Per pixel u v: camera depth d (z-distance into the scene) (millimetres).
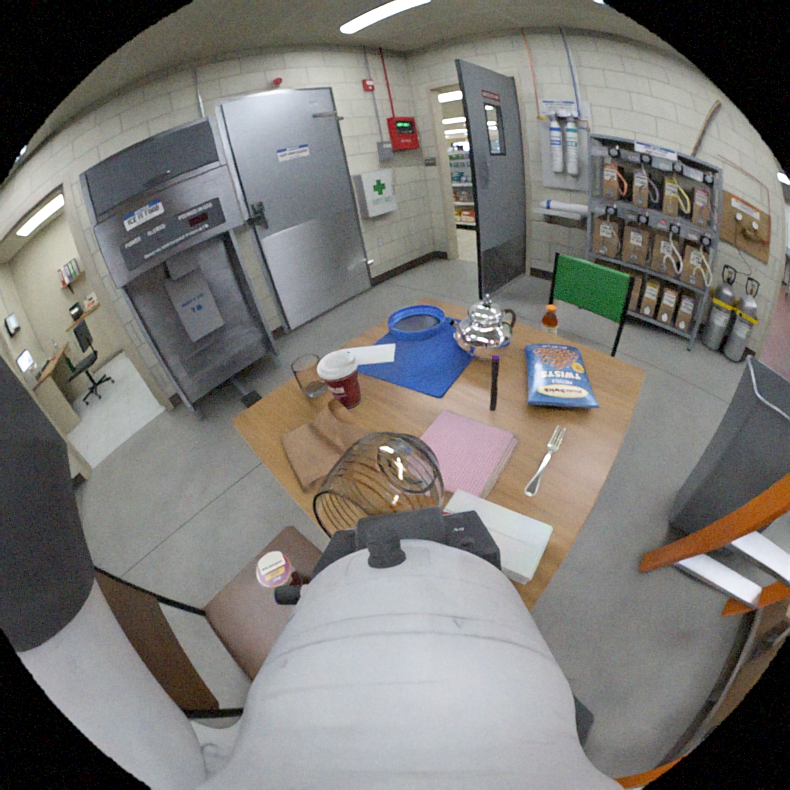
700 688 397
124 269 1105
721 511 742
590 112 1468
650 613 765
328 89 1812
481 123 1713
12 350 1820
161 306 1629
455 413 669
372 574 79
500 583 84
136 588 472
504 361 789
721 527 466
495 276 2657
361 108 2148
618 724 483
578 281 1093
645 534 1005
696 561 621
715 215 1249
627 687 588
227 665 865
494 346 739
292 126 1845
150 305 1569
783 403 520
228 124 1503
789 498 216
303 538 826
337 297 2993
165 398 2163
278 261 2398
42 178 612
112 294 1548
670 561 684
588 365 729
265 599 686
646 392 1577
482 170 1952
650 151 1156
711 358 1678
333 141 2156
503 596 75
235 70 1231
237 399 2155
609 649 729
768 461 507
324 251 2663
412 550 92
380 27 1293
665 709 427
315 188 2298
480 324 740
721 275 1493
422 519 144
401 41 1653
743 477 619
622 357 1847
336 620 61
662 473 1181
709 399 1414
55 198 1585
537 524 434
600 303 1055
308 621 65
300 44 1363
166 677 299
